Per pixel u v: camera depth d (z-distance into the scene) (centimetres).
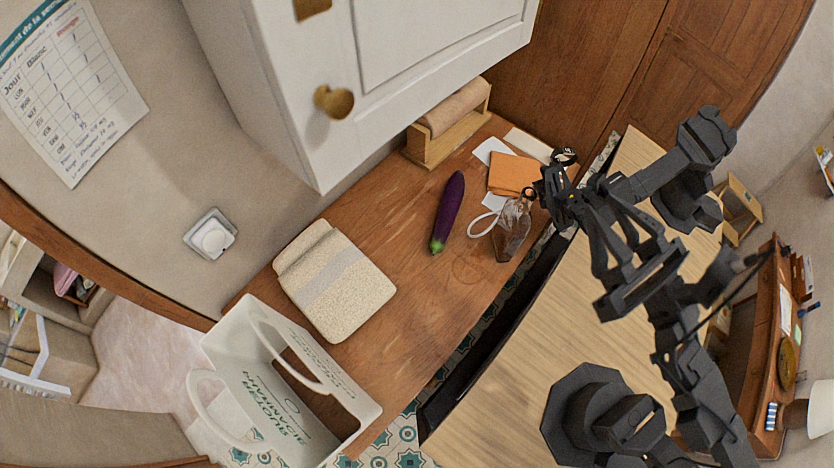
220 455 108.8
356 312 54.3
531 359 50.9
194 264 47.6
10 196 12.9
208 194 42.7
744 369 80.5
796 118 67.9
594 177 54.1
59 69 13.1
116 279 33.4
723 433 15.1
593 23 48.5
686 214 61.2
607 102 60.8
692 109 142.3
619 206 29.4
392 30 25.8
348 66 25.6
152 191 33.3
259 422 30.9
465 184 74.6
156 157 31.3
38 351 102.4
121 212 30.1
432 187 74.2
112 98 21.3
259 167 48.8
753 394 50.6
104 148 23.4
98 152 22.9
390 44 27.1
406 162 78.2
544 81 69.9
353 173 73.4
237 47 20.4
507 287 151.0
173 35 23.3
